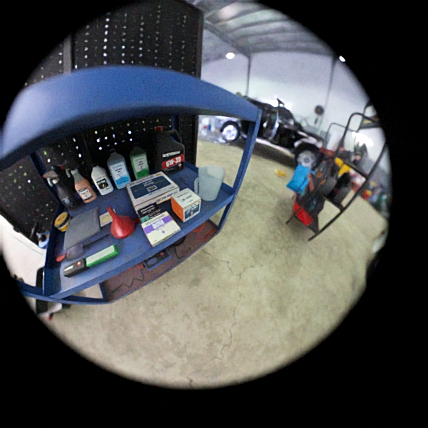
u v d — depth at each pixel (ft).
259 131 8.790
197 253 2.312
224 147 9.910
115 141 1.703
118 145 1.788
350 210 2.973
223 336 0.830
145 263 1.663
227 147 10.030
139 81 0.234
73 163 1.009
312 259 1.704
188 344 0.726
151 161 2.521
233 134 12.057
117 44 0.550
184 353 0.568
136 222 1.213
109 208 0.918
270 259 2.042
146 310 1.198
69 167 0.982
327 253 1.643
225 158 7.340
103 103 0.210
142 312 1.148
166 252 1.895
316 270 1.403
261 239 2.545
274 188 4.636
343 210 1.173
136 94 0.260
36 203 0.844
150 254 0.899
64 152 1.069
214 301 1.435
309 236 2.345
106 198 1.526
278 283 1.512
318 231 1.924
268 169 6.513
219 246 2.459
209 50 11.513
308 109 9.271
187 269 1.995
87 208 1.298
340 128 5.955
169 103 0.355
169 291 1.582
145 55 0.965
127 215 1.302
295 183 4.951
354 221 2.185
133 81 0.223
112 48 0.563
